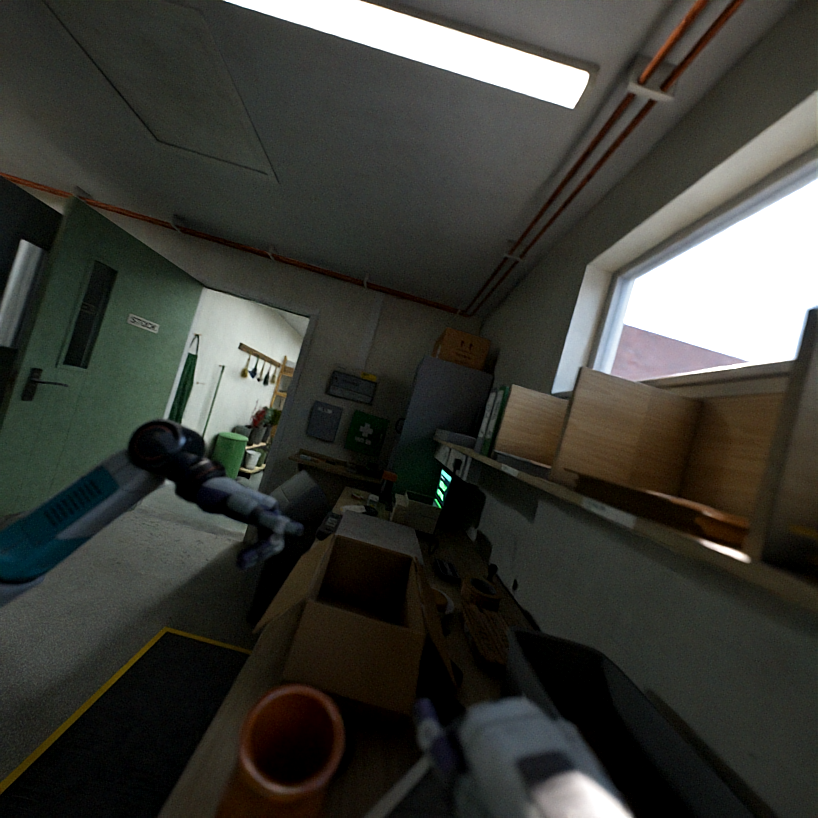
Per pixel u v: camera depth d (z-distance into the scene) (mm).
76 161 2020
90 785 925
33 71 1377
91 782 931
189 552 2194
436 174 1300
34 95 1526
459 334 1886
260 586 1710
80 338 2221
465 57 821
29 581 376
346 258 2270
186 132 1469
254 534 2553
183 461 380
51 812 853
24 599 1467
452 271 2025
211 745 375
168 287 2254
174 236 2582
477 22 795
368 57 945
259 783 242
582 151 1037
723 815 349
